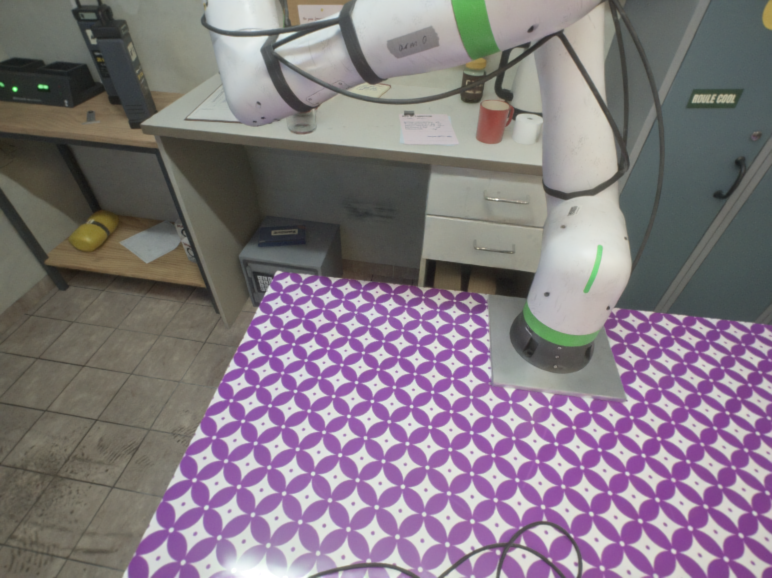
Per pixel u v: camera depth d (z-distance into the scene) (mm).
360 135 1159
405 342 815
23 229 1726
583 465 649
